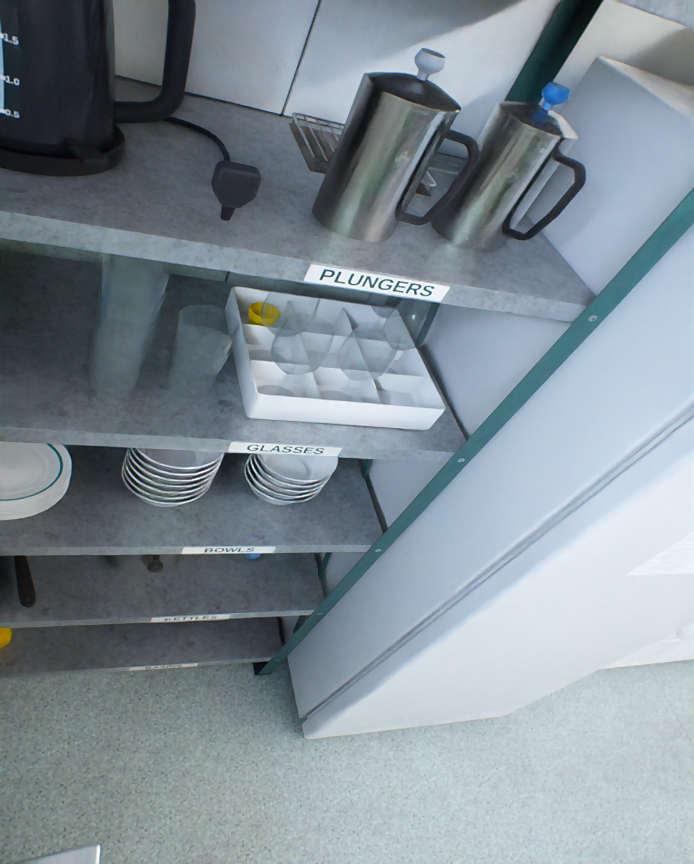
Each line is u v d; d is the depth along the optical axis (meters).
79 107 0.623
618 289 0.803
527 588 1.036
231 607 1.470
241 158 0.822
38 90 0.595
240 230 0.690
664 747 2.097
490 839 1.729
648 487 0.817
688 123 0.801
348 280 0.720
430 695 1.543
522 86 0.999
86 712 1.651
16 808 1.466
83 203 0.634
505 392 1.082
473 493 1.139
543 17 0.928
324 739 1.787
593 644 1.414
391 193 0.713
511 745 1.941
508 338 1.087
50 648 1.605
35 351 0.932
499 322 1.112
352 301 1.298
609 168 0.913
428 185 0.909
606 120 0.924
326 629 1.654
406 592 1.316
